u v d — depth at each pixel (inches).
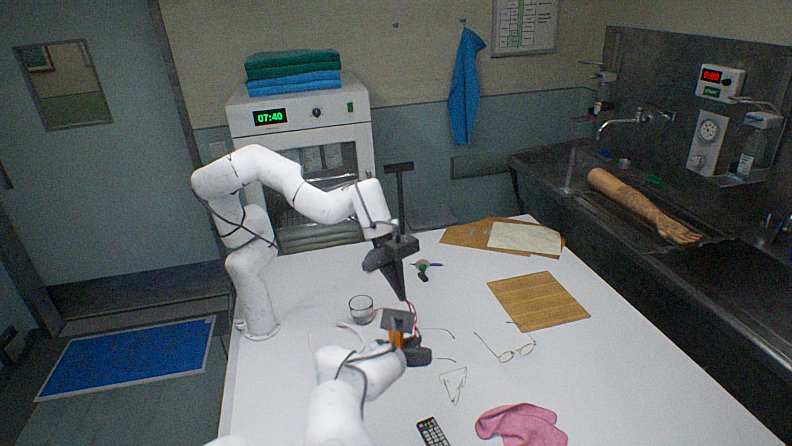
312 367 50.37
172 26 81.72
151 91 92.01
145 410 85.95
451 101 99.20
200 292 117.28
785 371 43.33
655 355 48.54
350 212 40.81
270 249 52.95
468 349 51.45
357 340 53.93
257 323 54.07
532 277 63.07
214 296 119.14
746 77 64.20
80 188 97.93
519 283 62.00
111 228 103.87
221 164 40.23
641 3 83.05
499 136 107.59
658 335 51.25
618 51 90.63
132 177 99.45
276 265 70.18
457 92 98.13
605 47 94.69
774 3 58.55
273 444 41.71
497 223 77.75
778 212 62.63
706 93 69.61
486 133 106.47
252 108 71.59
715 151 71.61
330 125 75.78
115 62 87.90
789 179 60.26
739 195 68.67
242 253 50.31
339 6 86.51
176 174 101.39
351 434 22.18
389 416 43.88
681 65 75.76
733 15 65.02
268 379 49.09
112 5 83.16
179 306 115.84
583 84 105.64
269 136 74.42
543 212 94.30
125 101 91.75
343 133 76.98
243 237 49.15
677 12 75.22
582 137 109.59
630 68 88.33
